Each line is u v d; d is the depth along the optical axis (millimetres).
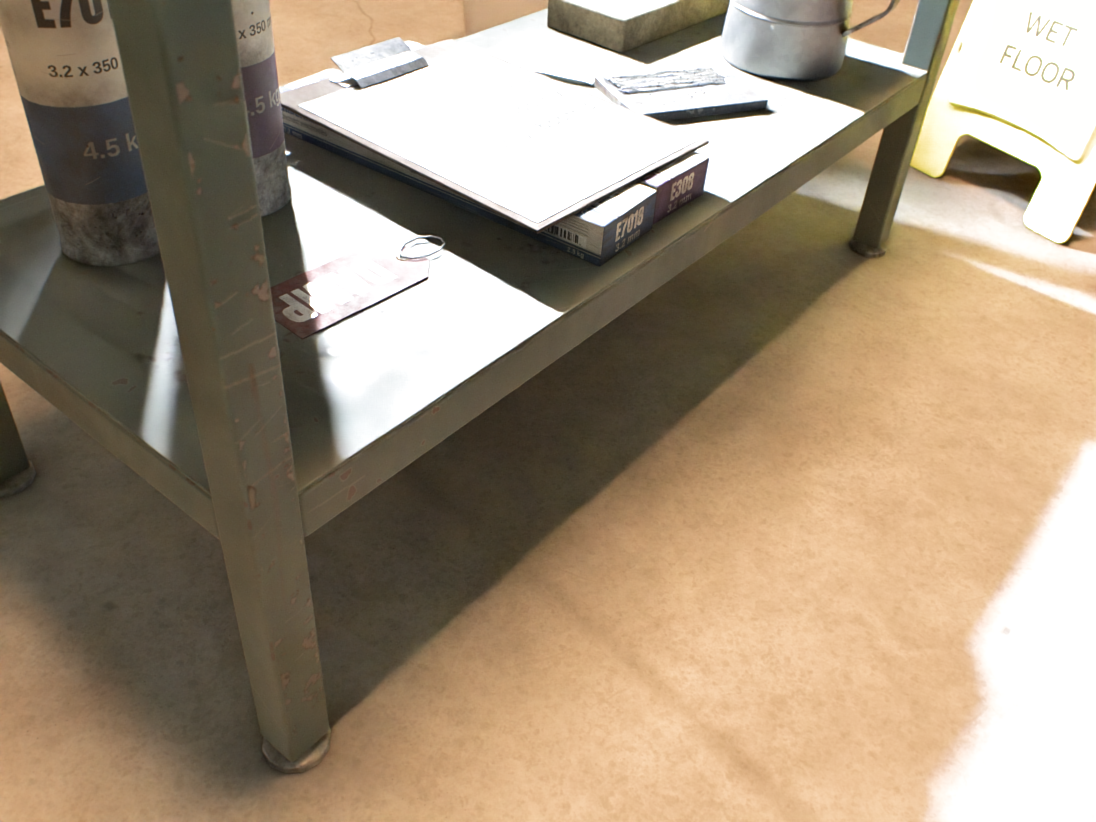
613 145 843
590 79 1045
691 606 823
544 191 772
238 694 736
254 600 584
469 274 748
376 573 832
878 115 1061
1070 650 810
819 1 1038
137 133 422
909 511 925
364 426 609
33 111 662
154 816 661
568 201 762
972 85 1393
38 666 745
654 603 824
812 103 1042
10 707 717
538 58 1097
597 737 725
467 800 682
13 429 857
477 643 783
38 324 670
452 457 947
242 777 686
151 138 416
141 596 800
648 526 891
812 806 692
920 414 1037
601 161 818
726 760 716
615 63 1099
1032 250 1321
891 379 1082
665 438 985
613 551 866
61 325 671
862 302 1198
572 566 850
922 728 746
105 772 683
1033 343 1151
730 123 990
